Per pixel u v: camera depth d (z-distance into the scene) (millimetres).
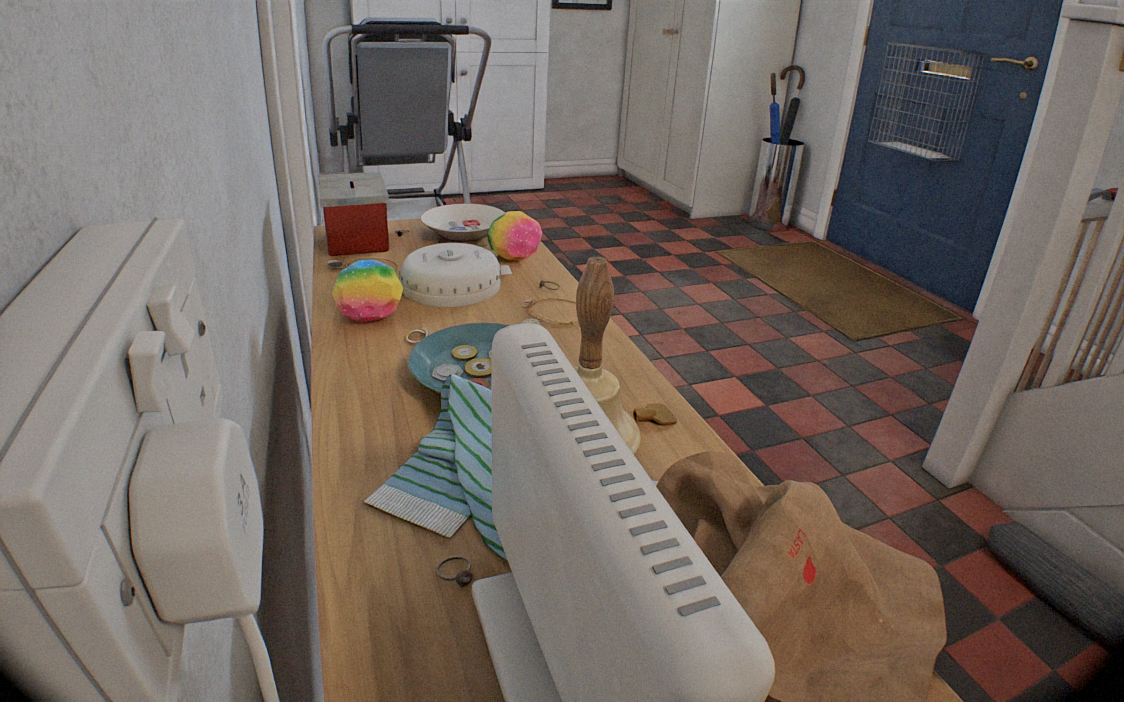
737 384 1826
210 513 130
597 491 212
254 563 151
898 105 2517
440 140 2285
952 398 1386
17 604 95
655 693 161
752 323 2188
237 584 133
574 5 3537
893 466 1486
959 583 1142
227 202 512
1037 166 1153
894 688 255
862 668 276
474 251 723
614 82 3823
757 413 1693
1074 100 1066
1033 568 1098
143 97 295
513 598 321
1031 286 1187
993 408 1318
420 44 2018
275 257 835
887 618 320
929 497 1379
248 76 716
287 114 1751
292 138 1781
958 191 2317
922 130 2425
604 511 204
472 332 591
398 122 2184
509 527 320
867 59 2648
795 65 3036
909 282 2564
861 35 2644
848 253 2861
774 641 282
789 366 1930
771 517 312
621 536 193
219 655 288
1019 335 1234
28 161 171
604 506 206
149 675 116
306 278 1958
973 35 2155
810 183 3074
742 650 154
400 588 338
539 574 271
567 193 3636
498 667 284
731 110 3081
